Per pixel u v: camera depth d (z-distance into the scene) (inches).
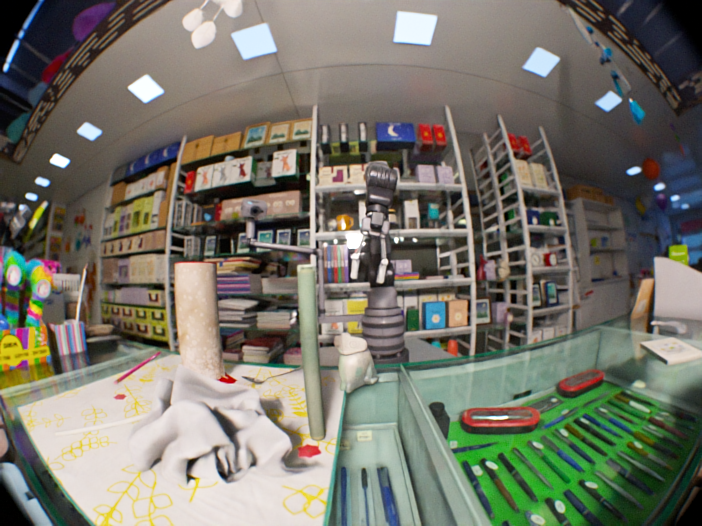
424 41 30.89
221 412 7.37
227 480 5.45
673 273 9.53
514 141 51.33
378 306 32.62
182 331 13.52
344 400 13.32
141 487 3.45
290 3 21.65
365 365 15.38
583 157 58.51
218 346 15.28
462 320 49.35
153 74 26.96
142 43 17.75
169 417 5.72
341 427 10.29
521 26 20.17
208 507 4.00
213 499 4.45
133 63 21.00
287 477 6.44
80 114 23.09
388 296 32.88
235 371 17.32
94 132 32.52
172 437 5.58
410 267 57.87
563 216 48.71
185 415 6.19
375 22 27.27
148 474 4.26
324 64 38.29
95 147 38.61
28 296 7.45
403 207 58.97
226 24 22.72
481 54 31.15
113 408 7.26
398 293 56.65
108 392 8.54
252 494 5.21
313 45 32.58
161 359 17.21
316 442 8.96
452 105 50.76
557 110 40.33
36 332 6.69
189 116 45.88
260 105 49.32
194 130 52.61
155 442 4.94
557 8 11.72
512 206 53.58
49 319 11.68
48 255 50.18
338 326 50.24
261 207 30.17
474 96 45.47
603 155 51.25
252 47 30.17
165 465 4.57
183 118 45.79
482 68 35.19
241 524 3.72
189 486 4.64
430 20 25.34
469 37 27.47
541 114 44.70
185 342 13.46
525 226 48.72
